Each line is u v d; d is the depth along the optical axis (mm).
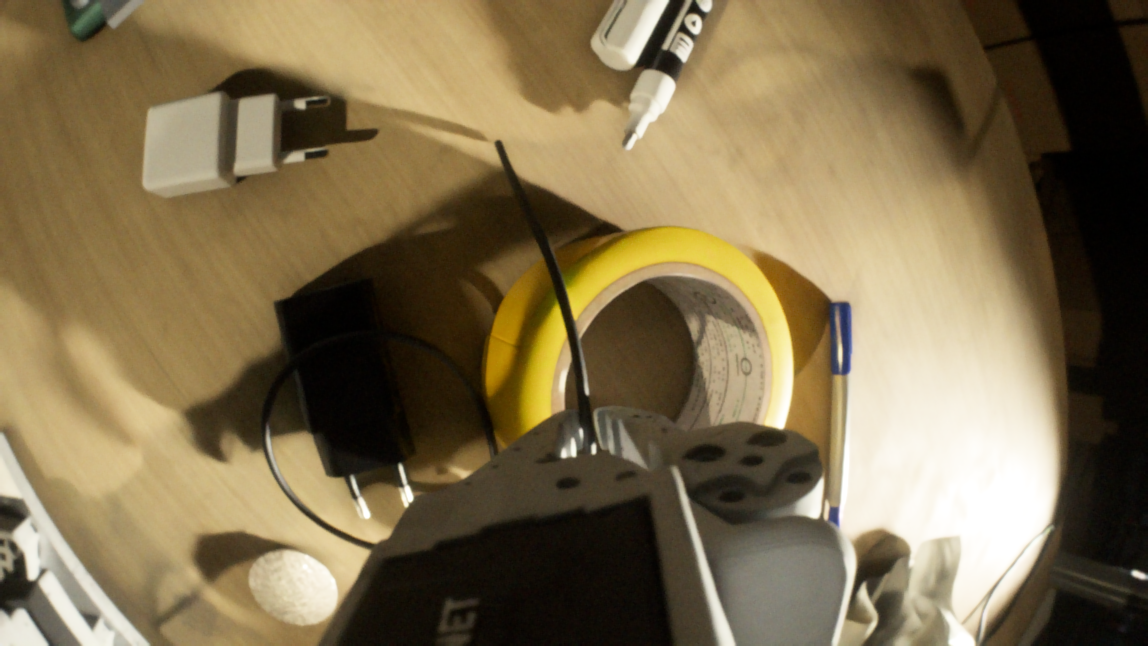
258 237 165
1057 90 1032
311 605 171
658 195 218
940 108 297
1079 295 1442
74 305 136
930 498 318
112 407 145
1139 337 1109
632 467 71
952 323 309
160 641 149
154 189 132
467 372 196
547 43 197
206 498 161
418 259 187
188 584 157
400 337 163
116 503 145
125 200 143
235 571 165
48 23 108
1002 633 495
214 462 162
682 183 222
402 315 186
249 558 168
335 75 169
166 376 154
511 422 155
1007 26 1058
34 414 127
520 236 199
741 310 180
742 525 54
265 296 168
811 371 256
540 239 155
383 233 181
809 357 255
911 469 302
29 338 126
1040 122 1180
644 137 214
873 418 279
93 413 141
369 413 162
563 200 204
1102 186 1634
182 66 145
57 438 133
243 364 166
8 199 115
